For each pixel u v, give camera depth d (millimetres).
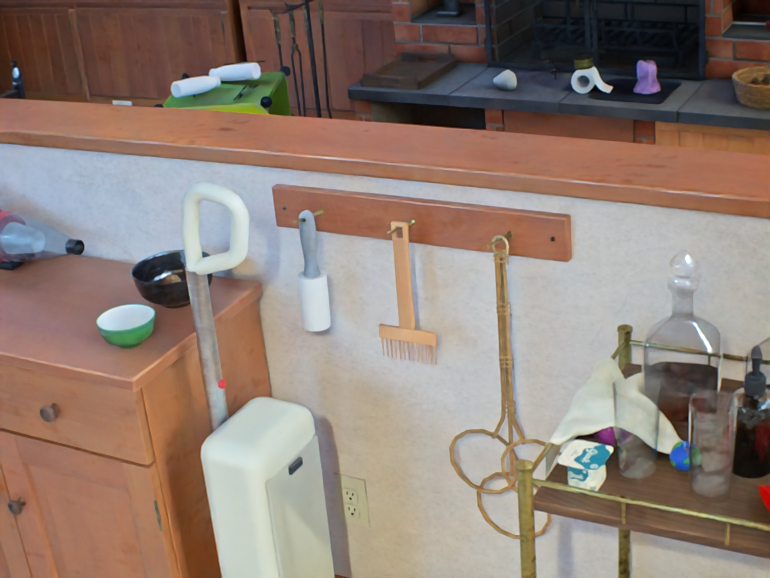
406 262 2159
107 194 2527
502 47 5010
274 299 2434
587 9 4671
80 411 2224
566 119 4540
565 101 4496
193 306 2113
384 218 2204
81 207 2578
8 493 2448
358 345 2384
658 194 1936
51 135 2501
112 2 5965
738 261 1943
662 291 2030
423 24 5074
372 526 2575
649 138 4421
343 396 2458
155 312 2211
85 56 6194
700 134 4319
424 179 2129
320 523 2300
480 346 2251
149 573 2334
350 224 2245
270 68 5700
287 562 2214
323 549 2326
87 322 2318
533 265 2126
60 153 2541
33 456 2351
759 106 4243
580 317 2126
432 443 2402
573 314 2130
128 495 2274
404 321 2212
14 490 2430
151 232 2513
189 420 2285
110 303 2384
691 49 4968
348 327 2376
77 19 6116
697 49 4978
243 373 2421
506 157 2111
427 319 2281
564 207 2050
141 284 2287
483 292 2198
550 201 2058
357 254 2292
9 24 6347
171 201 2452
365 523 2573
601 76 4741
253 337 2435
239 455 2107
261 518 2145
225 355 2359
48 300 2424
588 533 2317
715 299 1990
